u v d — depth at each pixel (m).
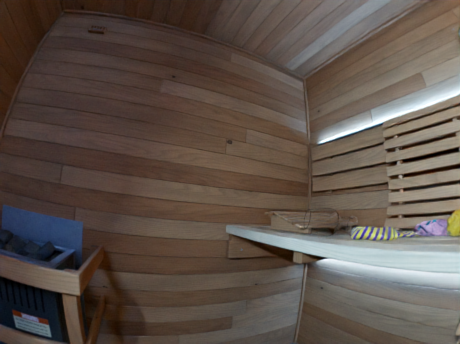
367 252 0.349
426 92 0.638
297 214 0.878
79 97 0.777
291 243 0.569
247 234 0.806
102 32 0.839
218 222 0.998
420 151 0.588
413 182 0.609
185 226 0.923
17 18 0.396
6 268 0.271
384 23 0.795
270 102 1.280
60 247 0.609
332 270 1.003
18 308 0.310
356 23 0.870
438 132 0.518
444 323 0.371
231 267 0.984
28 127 0.638
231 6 0.901
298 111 1.384
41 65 0.679
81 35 0.794
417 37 0.638
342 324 0.821
